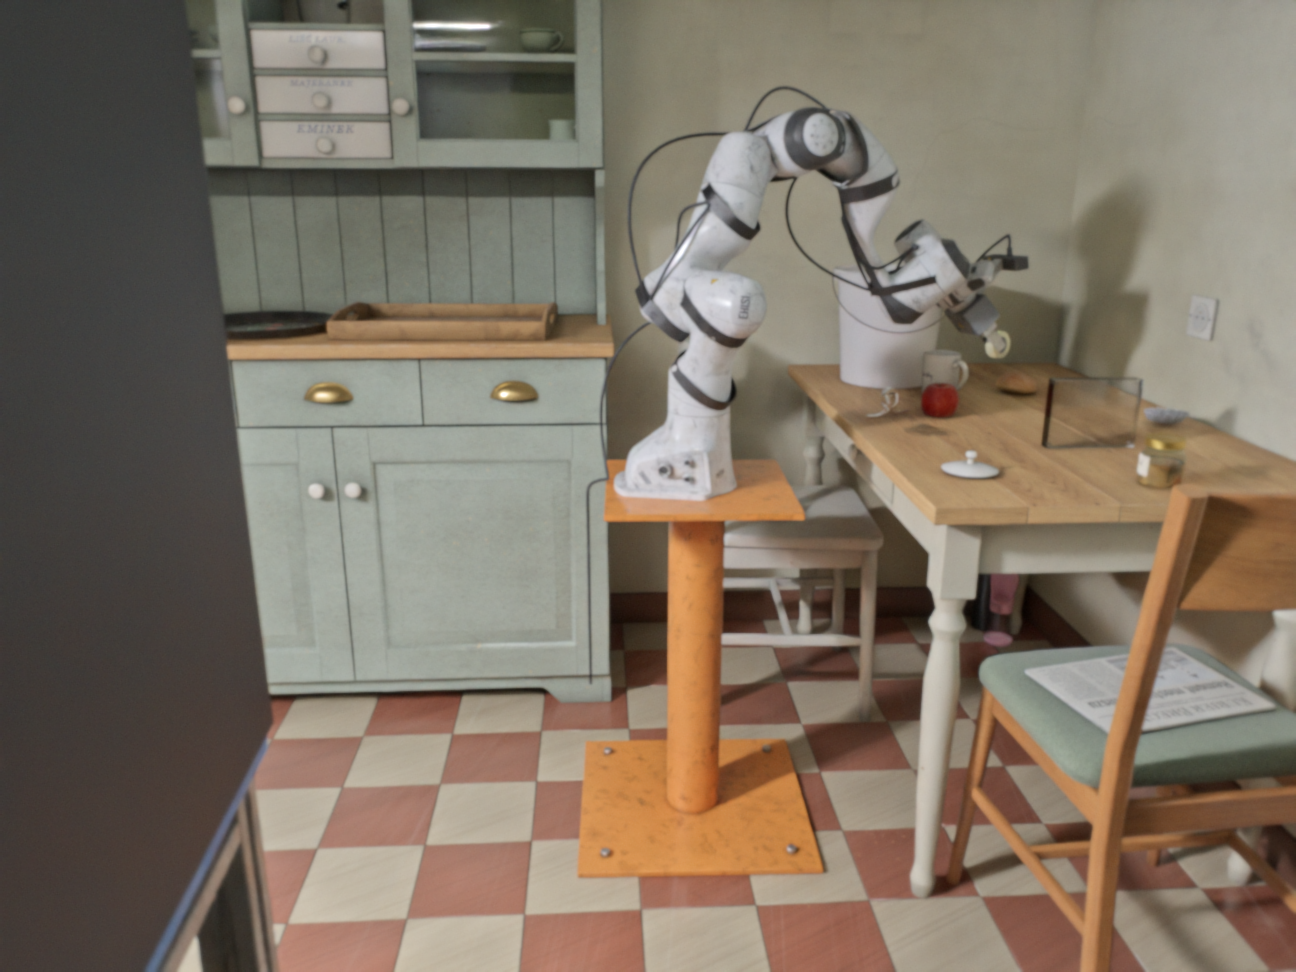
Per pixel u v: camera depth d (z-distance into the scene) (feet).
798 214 8.542
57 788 1.492
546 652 7.871
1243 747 4.692
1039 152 8.514
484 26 7.886
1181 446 5.233
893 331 7.607
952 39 8.209
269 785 6.978
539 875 6.097
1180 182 7.080
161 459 1.907
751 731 7.680
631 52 8.088
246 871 2.511
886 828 6.554
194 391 2.087
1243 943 5.582
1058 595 9.048
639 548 9.341
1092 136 8.315
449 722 7.786
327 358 7.036
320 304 8.411
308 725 7.735
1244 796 4.588
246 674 2.379
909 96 8.318
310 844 6.367
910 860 6.244
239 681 2.327
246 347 6.973
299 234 8.237
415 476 7.400
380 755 7.342
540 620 7.791
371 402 7.209
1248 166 6.345
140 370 1.822
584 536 7.607
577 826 6.554
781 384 8.966
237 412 7.193
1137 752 4.639
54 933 1.473
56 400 1.517
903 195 8.549
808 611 9.123
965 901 5.894
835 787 6.984
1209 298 6.723
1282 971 5.386
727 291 5.487
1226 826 4.618
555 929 5.662
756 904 5.866
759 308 5.532
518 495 7.485
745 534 7.423
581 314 8.565
